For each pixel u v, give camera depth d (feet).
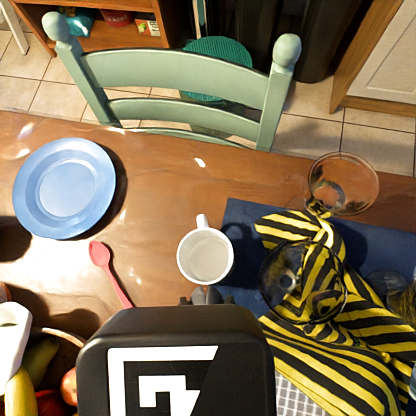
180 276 1.523
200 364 0.229
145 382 0.230
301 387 1.130
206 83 1.692
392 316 1.254
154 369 0.230
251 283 1.475
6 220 1.709
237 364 0.228
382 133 4.203
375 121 4.263
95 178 1.698
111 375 0.231
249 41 3.830
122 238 1.608
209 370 0.228
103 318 1.504
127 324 0.255
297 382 1.136
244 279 1.484
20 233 1.678
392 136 4.176
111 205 1.667
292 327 1.388
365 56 3.215
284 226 1.512
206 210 1.603
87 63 1.697
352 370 1.132
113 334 0.235
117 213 1.650
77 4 3.928
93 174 1.708
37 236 1.662
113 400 0.231
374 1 3.186
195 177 1.661
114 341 0.231
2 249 1.662
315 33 3.584
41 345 1.335
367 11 3.384
